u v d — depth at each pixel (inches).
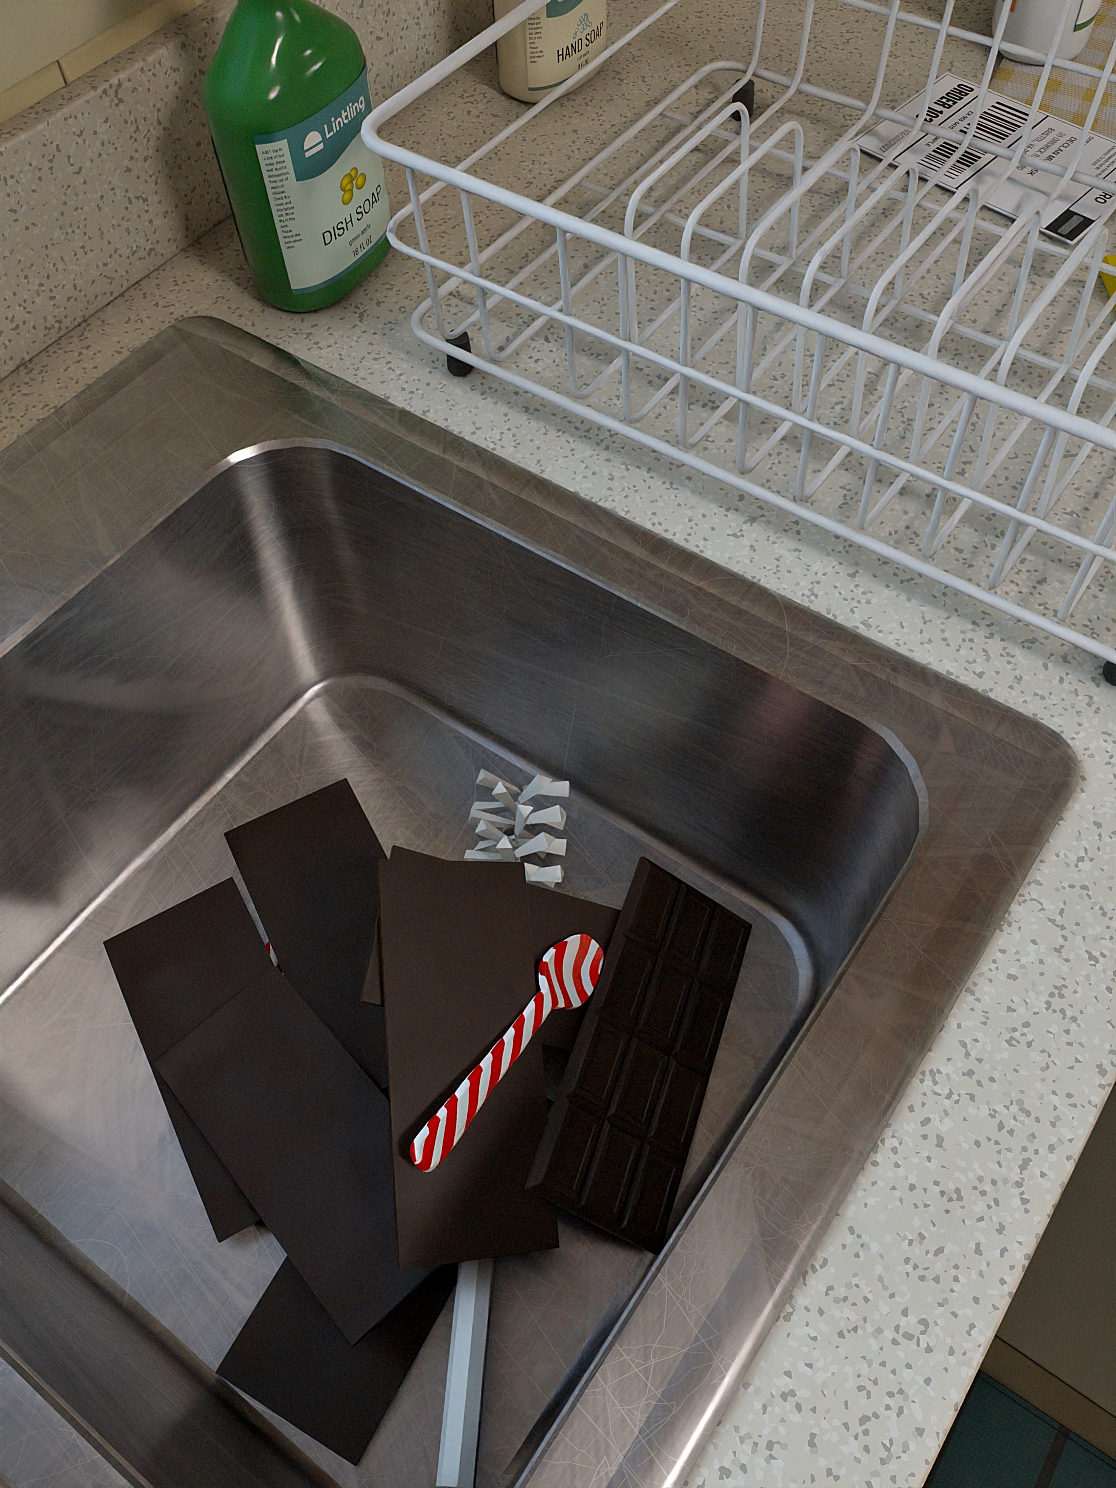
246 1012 23.40
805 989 24.03
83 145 23.66
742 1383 14.38
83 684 22.66
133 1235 21.92
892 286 25.48
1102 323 24.62
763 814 23.01
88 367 24.87
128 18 24.00
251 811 26.73
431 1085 20.45
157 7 24.33
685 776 23.75
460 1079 20.71
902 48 30.65
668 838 25.77
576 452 23.07
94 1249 21.80
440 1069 20.61
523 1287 21.23
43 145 22.97
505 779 26.98
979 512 21.89
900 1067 16.23
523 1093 21.15
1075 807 18.50
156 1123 23.02
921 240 20.05
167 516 22.53
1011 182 27.16
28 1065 23.72
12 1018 24.26
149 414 23.89
